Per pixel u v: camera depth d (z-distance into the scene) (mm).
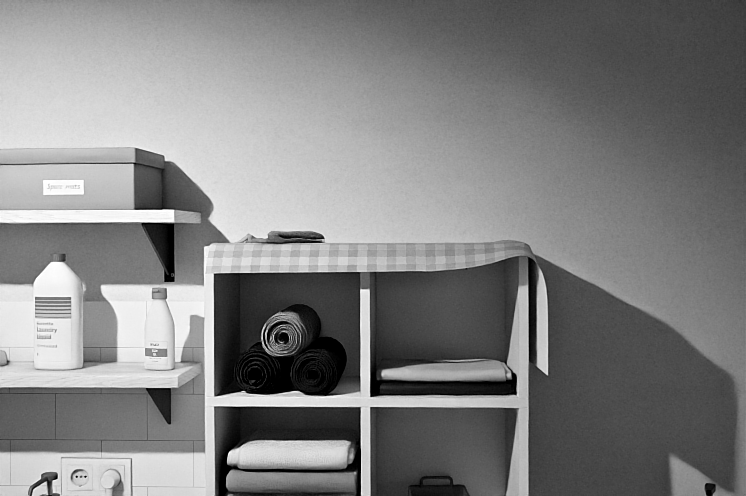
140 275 2052
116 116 2050
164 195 2047
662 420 2008
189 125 2043
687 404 2005
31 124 2058
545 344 1705
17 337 2058
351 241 2031
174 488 2048
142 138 2048
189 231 2046
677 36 1996
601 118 2005
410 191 2024
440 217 2022
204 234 2045
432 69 2019
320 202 2033
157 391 1941
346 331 2026
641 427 2010
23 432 2061
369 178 2028
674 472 2008
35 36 2055
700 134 1997
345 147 2029
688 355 2004
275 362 1809
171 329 1915
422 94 2021
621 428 2012
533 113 2011
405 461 2025
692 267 2001
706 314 2001
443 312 2017
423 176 2023
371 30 2023
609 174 2006
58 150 1843
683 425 2006
